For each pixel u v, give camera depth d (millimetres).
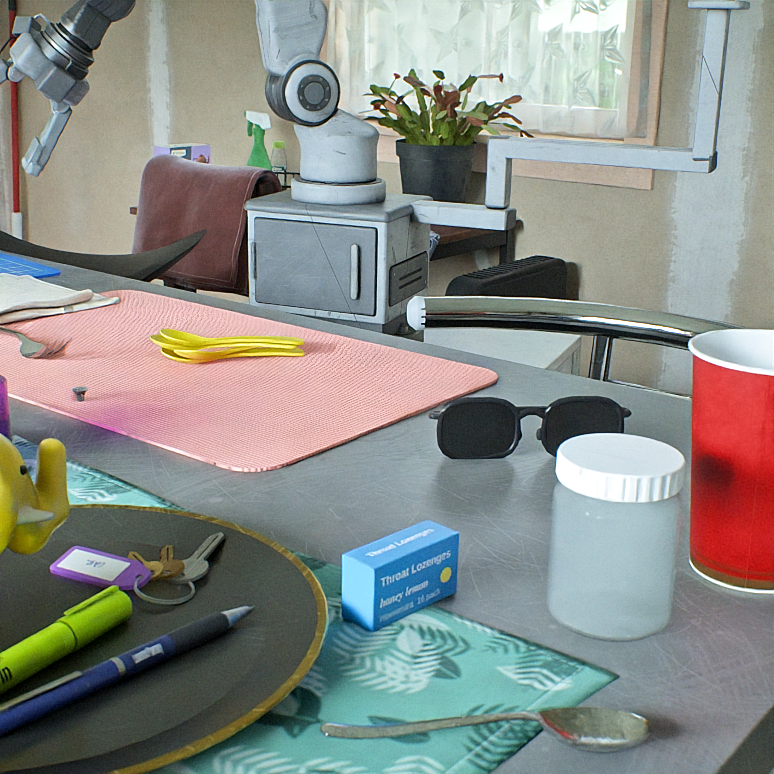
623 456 557
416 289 1556
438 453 804
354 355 1028
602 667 538
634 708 506
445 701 507
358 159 1475
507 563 641
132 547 636
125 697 495
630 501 536
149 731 472
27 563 615
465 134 2849
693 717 501
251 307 1207
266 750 470
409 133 2816
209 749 470
